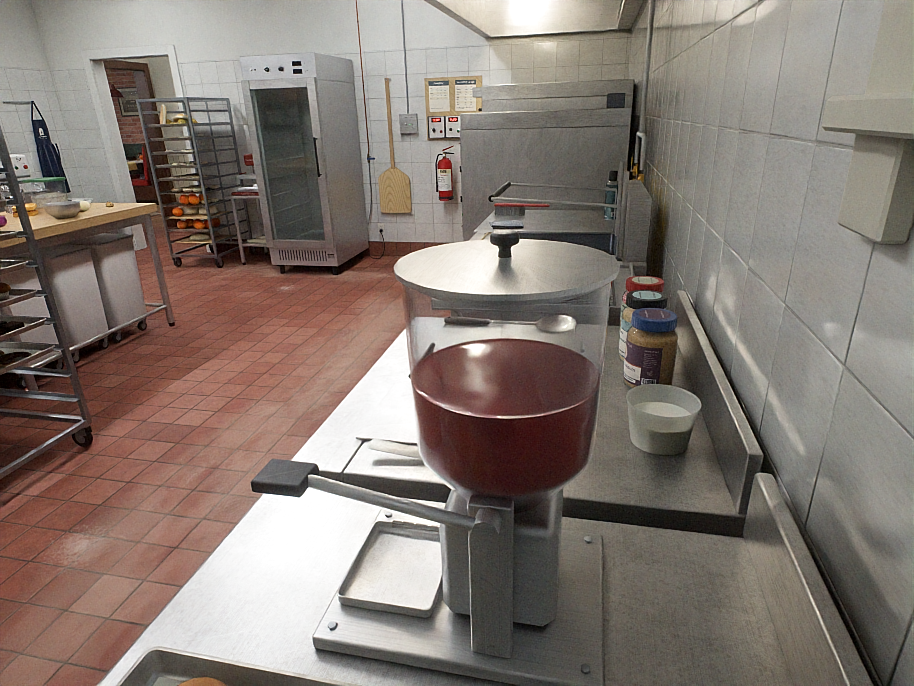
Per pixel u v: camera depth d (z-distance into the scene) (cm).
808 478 64.7
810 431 64.9
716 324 114.0
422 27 529.9
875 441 50.6
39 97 618.0
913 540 44.1
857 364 54.6
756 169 92.2
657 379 110.0
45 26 610.0
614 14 489.1
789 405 71.8
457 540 56.9
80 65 617.8
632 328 113.1
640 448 93.7
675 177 182.1
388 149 578.9
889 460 48.1
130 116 1133.5
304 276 553.1
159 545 207.6
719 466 88.8
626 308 124.6
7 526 219.7
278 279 545.5
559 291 42.7
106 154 651.2
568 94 397.6
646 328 107.7
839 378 58.3
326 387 324.4
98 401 316.6
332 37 550.5
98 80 623.0
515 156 320.3
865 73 56.3
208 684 52.6
